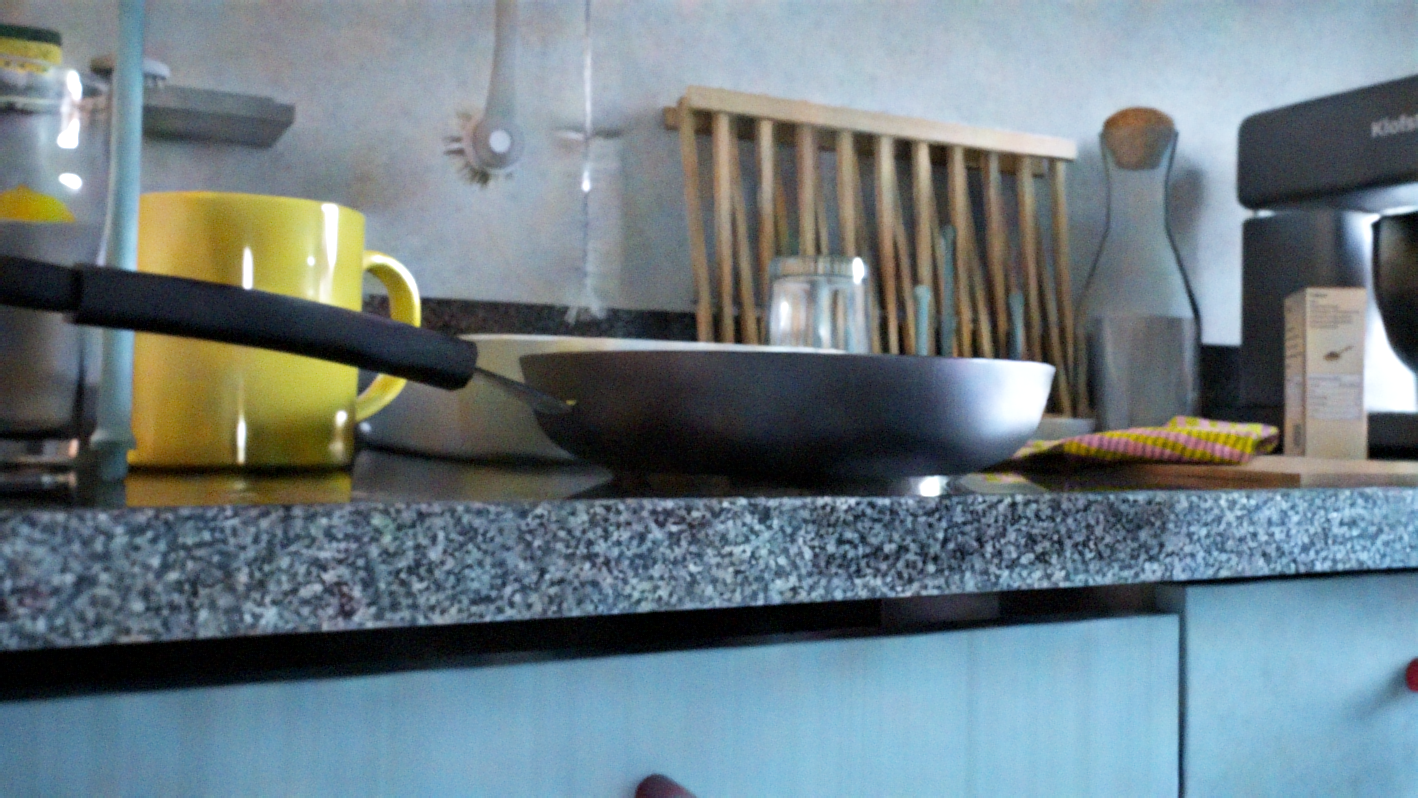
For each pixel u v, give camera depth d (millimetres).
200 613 318
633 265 1054
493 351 590
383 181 962
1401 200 1225
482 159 932
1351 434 885
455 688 367
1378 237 1123
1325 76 1454
